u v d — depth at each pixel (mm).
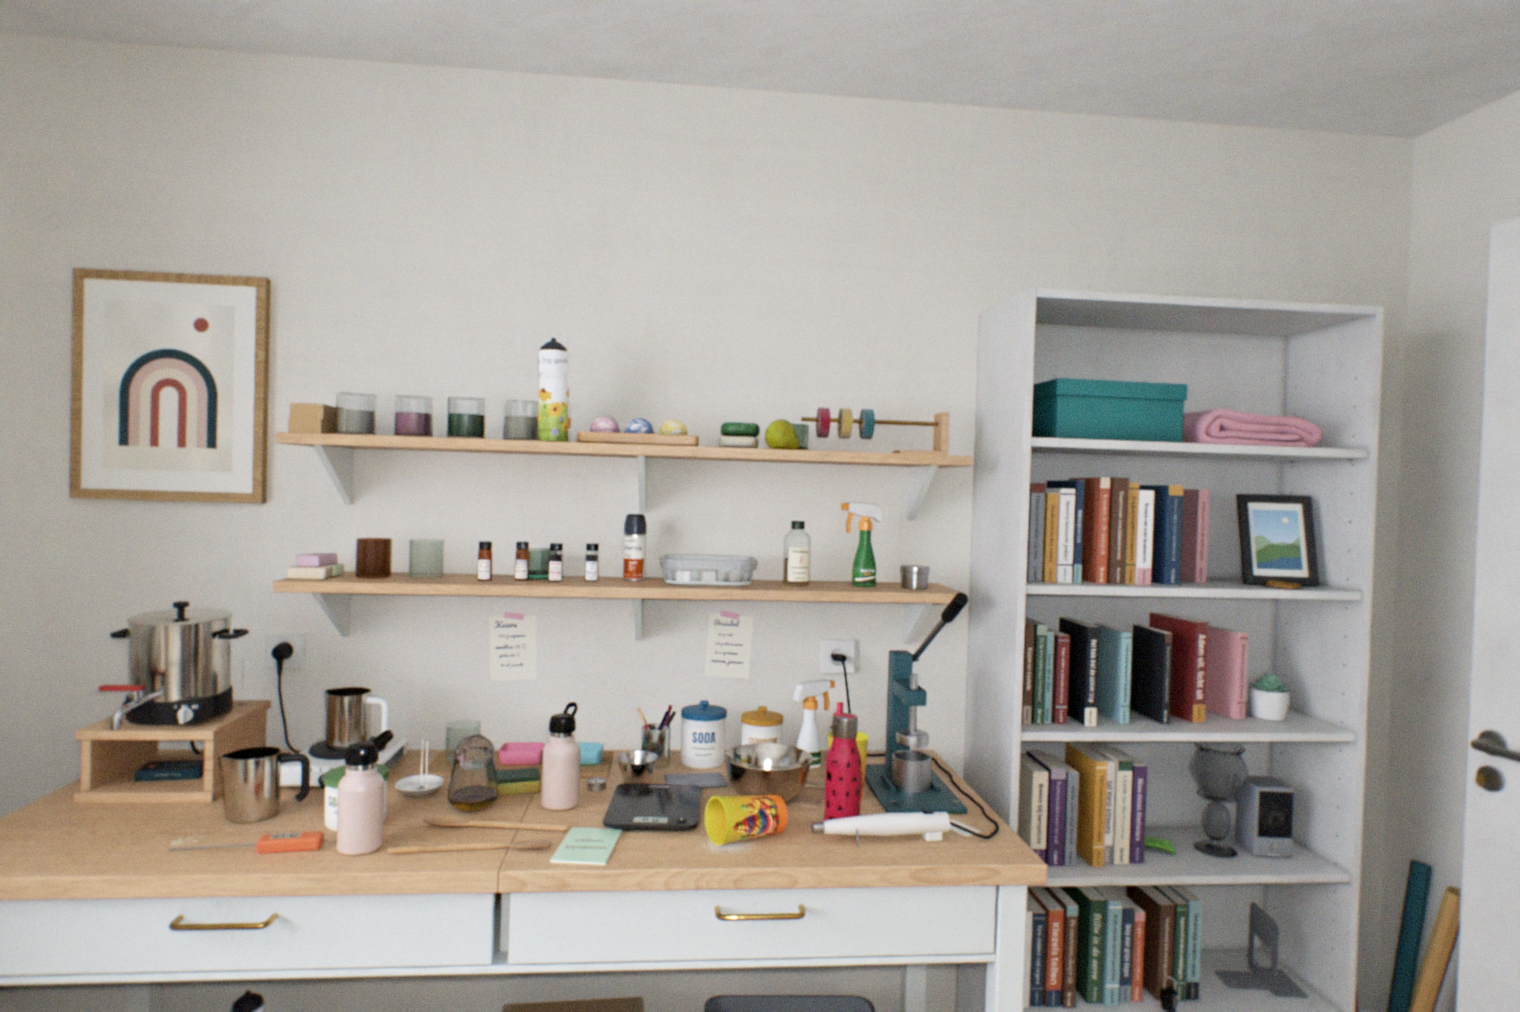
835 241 2108
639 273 2064
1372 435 1927
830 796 1594
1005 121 2143
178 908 1384
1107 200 2172
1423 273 2208
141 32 1896
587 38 1865
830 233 2106
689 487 2086
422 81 2008
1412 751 2201
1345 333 2009
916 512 2109
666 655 2088
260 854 1437
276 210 1983
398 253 2011
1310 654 2090
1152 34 1781
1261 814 2022
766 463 2102
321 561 1864
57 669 1957
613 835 1547
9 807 1953
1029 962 1937
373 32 1867
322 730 2015
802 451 1888
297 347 1993
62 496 1951
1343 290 2237
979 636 2075
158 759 1830
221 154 1969
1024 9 1703
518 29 1836
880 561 2134
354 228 2000
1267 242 2215
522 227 2036
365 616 2019
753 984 2124
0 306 1931
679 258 2073
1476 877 1804
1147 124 2178
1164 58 1876
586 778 1852
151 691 1669
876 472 2129
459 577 1954
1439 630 2134
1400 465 2262
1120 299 1865
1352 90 1996
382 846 1482
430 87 2010
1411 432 2231
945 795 1773
